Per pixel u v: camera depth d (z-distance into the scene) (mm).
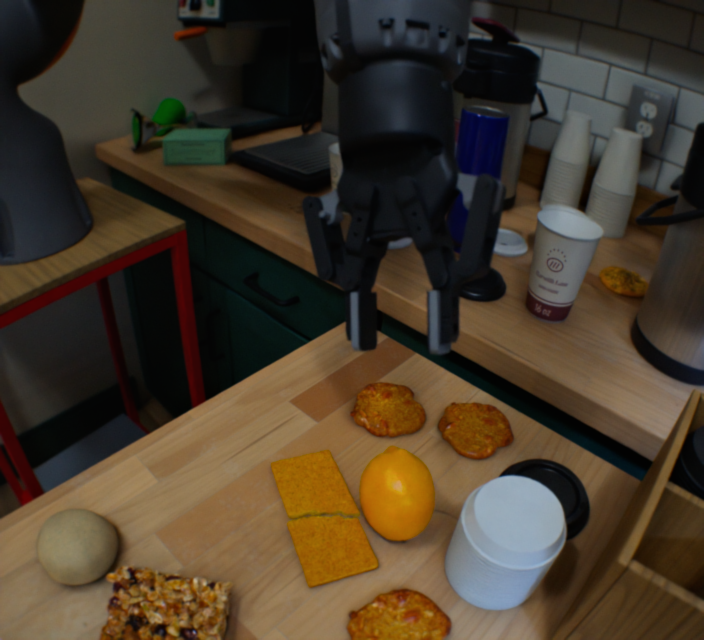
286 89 1343
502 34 866
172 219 946
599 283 813
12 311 713
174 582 353
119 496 432
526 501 367
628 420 559
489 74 859
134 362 1690
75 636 318
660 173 962
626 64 916
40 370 1415
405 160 322
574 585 387
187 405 1501
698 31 785
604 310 746
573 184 992
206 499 442
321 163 1070
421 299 733
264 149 1132
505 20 1051
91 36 1120
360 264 341
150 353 1555
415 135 302
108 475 449
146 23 1215
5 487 1411
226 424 519
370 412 536
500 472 490
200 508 434
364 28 291
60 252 826
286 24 1231
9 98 676
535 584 357
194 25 1206
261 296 1000
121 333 1603
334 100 1224
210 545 404
